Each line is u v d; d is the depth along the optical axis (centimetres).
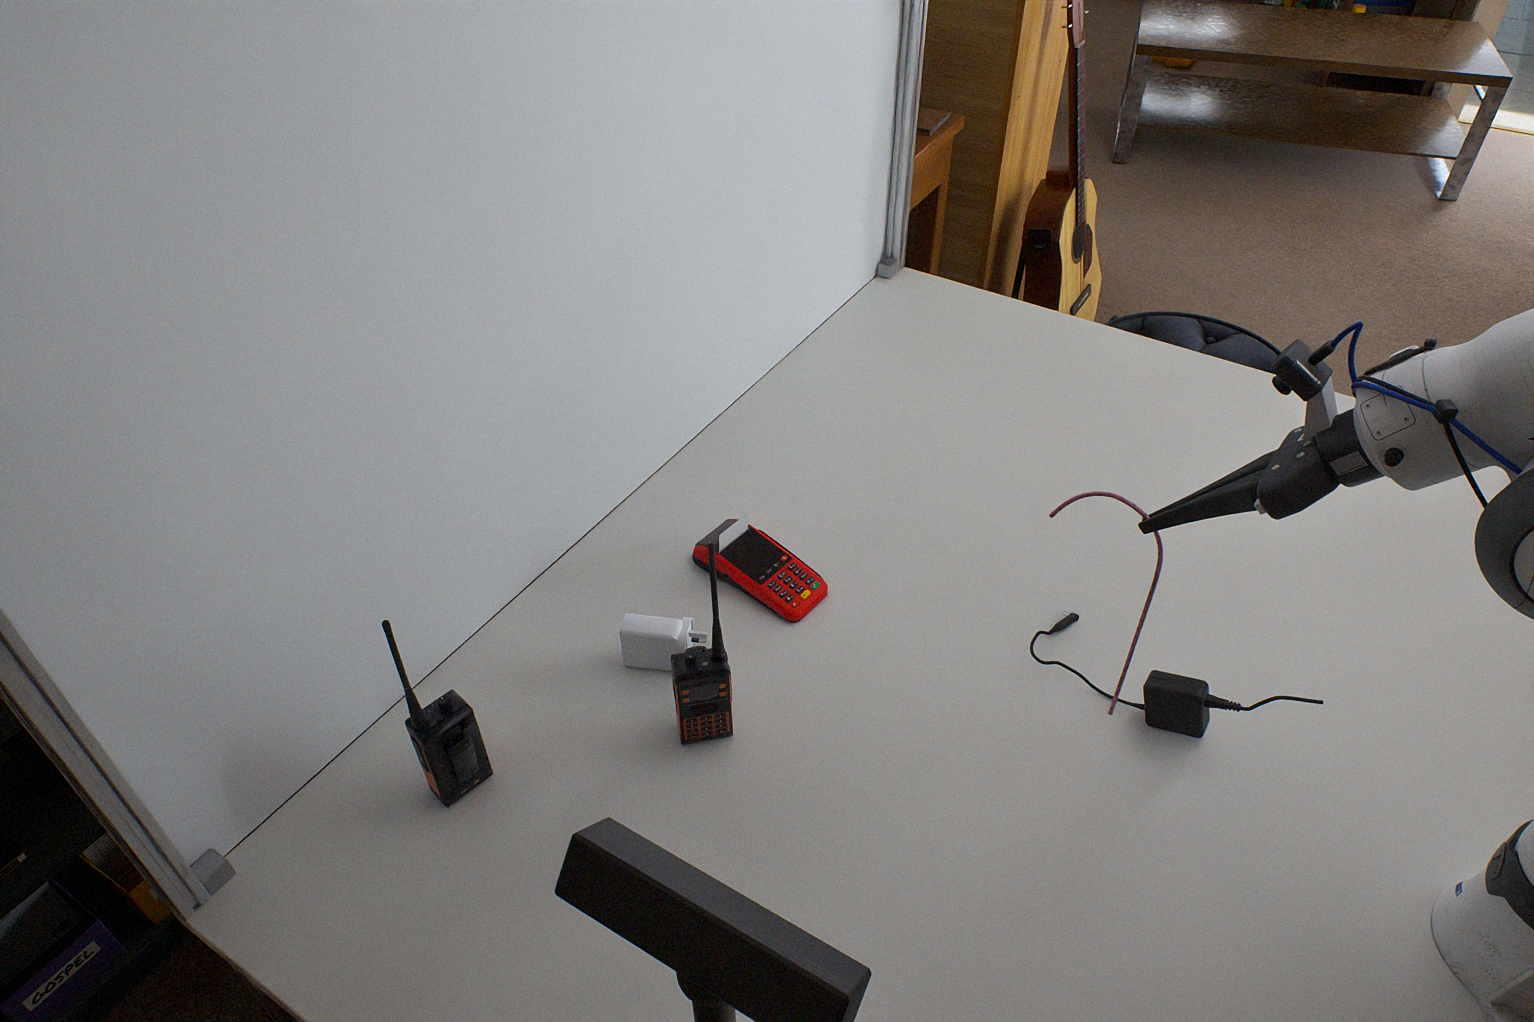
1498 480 152.0
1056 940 101.2
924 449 158.2
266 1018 164.4
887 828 110.3
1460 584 136.5
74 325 76.6
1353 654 127.7
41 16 67.9
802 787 114.1
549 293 120.1
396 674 121.2
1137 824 110.5
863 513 147.5
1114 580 137.4
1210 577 137.7
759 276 160.0
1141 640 129.6
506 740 119.0
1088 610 133.4
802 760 116.7
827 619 132.5
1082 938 101.3
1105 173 395.1
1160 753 117.2
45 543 80.6
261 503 96.4
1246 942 100.9
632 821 111.1
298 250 90.2
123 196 76.3
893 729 119.8
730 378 163.8
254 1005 165.9
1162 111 398.1
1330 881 105.6
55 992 155.7
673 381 149.8
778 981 37.2
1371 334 310.4
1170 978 98.4
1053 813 111.6
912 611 133.5
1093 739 118.6
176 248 81.0
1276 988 97.6
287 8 81.7
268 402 93.1
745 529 138.7
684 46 124.8
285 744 110.1
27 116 69.3
